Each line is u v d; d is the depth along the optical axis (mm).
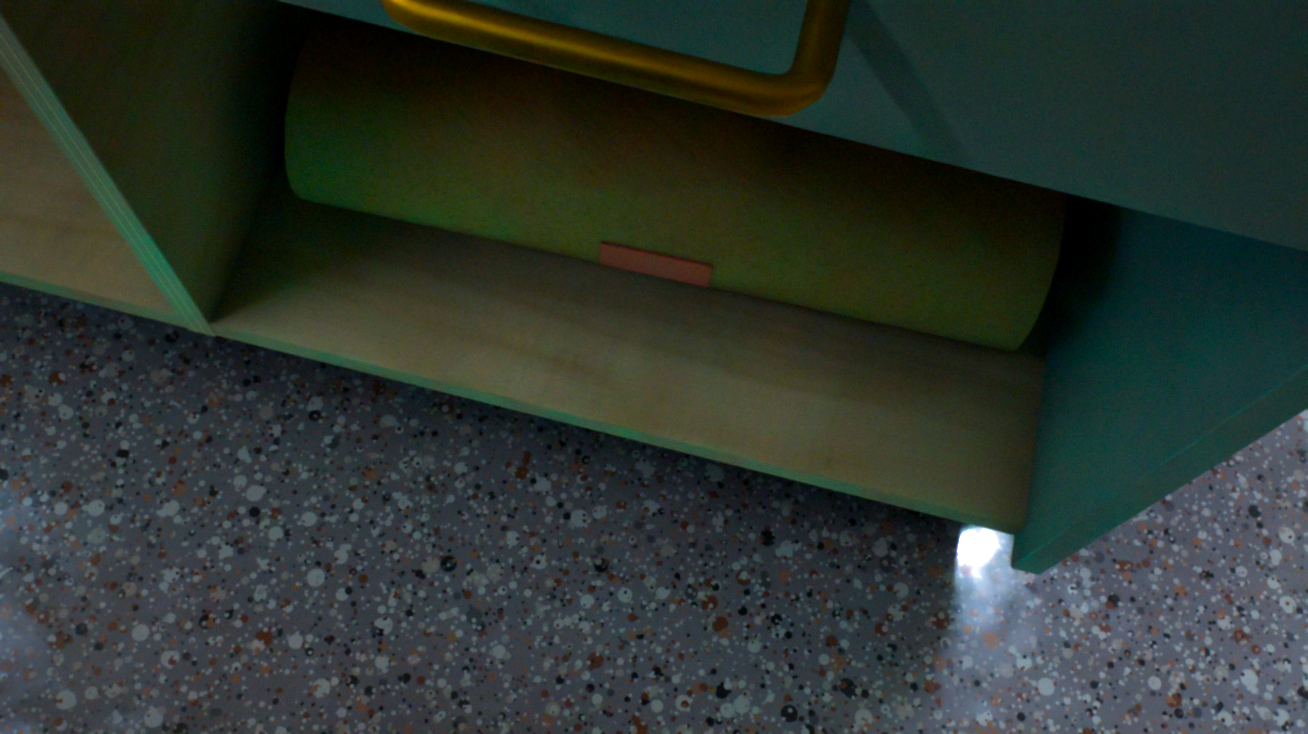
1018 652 751
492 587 743
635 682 728
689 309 702
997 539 777
